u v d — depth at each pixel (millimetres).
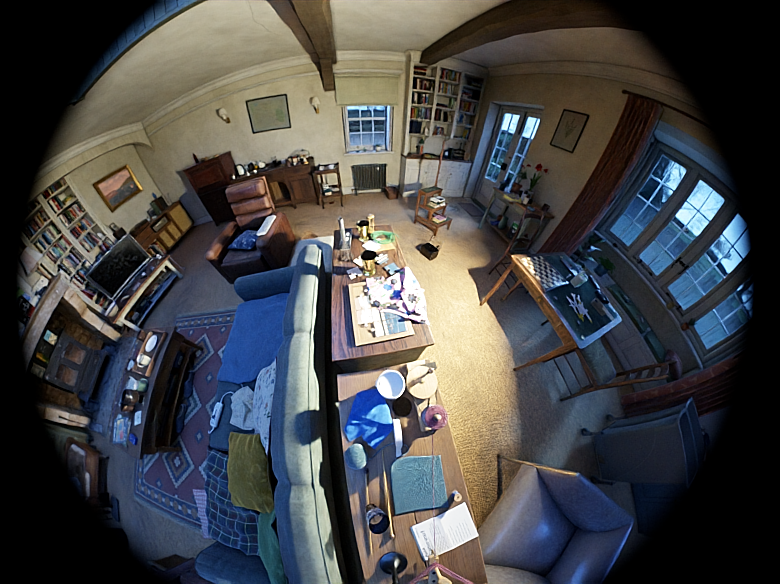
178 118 1441
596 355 909
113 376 878
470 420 1093
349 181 3446
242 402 750
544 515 359
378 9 634
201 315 1613
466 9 501
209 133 1915
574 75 719
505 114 2133
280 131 2356
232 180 2425
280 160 2769
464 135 2782
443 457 468
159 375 792
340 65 1715
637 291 1157
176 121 1458
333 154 2931
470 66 1682
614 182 862
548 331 1538
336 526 400
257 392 704
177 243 2732
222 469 533
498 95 1849
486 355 1420
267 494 424
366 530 314
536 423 1007
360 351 649
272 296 1289
